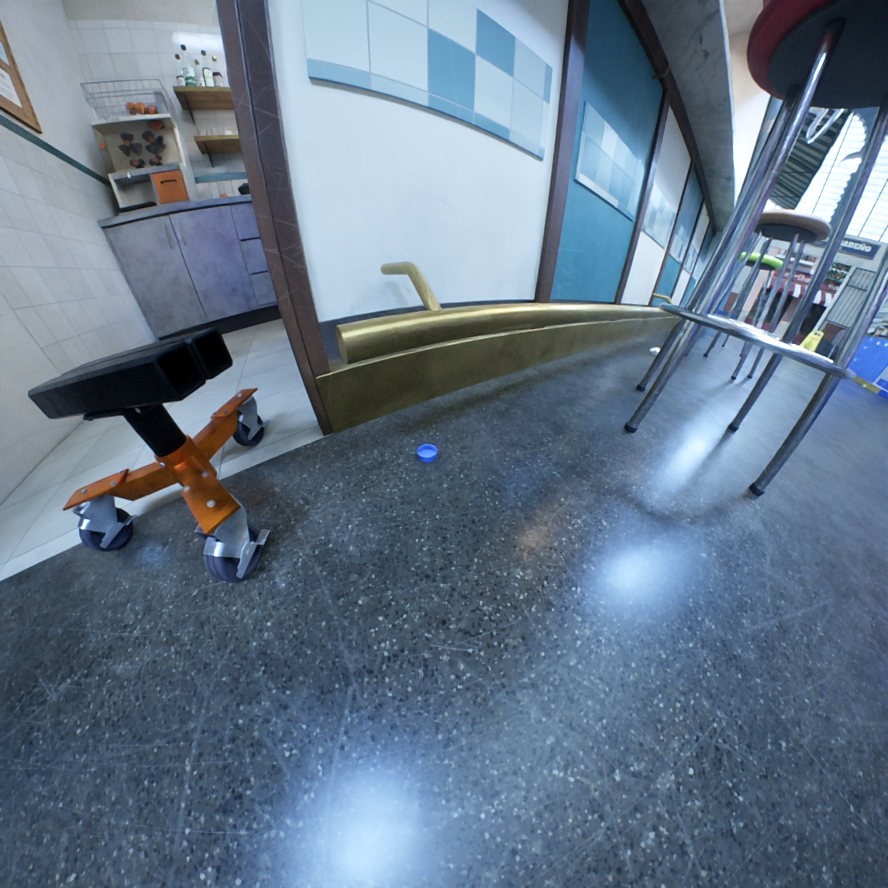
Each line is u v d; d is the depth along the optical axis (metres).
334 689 0.151
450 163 0.276
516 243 0.435
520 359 0.643
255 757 0.101
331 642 0.181
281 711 0.131
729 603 0.182
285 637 0.178
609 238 0.595
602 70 0.248
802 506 0.267
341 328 0.207
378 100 0.179
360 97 0.169
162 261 0.902
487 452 0.395
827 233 0.365
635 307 0.596
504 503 0.315
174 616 0.168
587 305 0.432
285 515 0.289
